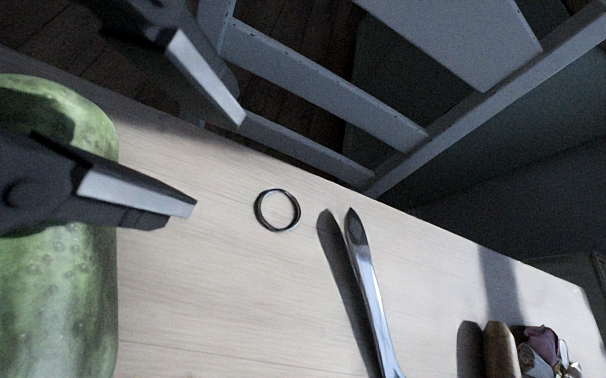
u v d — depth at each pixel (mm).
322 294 173
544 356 230
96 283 95
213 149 177
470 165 812
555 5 504
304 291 168
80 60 911
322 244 187
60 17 938
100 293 96
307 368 151
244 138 1087
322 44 1590
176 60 56
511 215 772
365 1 252
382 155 863
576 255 527
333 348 162
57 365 78
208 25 280
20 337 75
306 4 1681
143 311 128
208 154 174
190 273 143
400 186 987
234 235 162
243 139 1083
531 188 750
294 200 188
